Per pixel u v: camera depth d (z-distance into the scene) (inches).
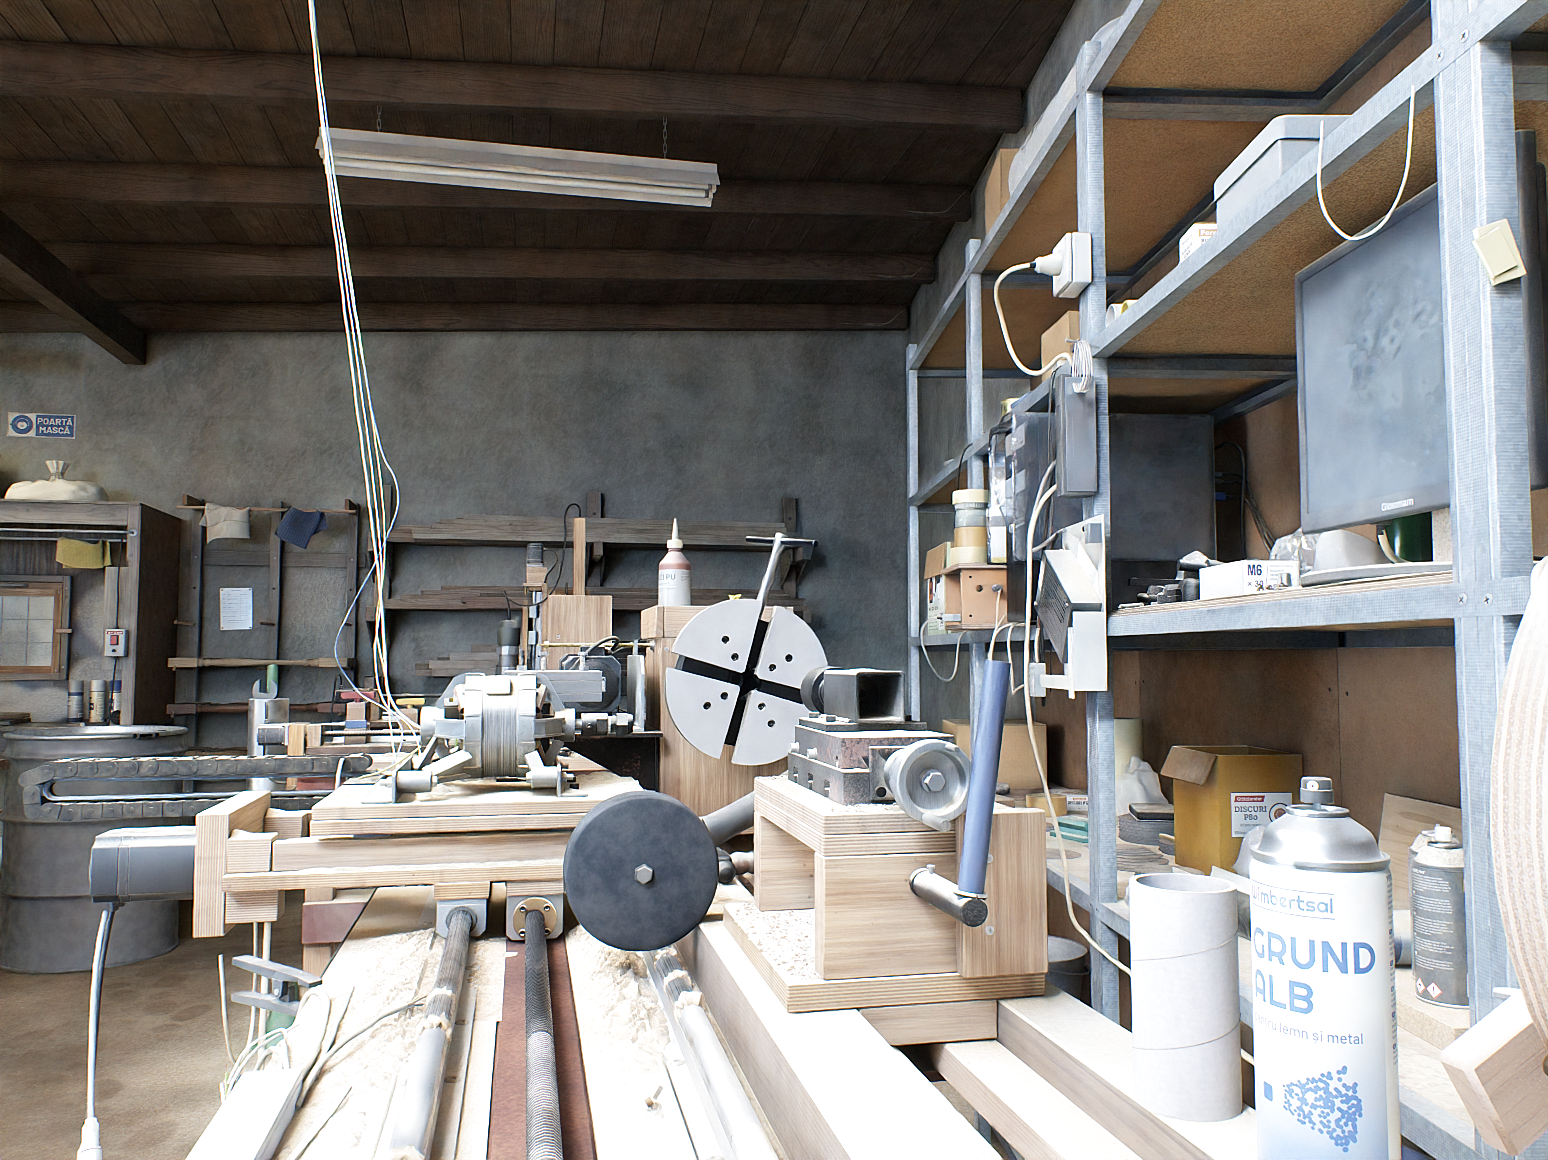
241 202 167.91
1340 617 44.46
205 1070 126.46
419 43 138.06
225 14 129.44
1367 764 72.14
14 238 168.73
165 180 165.71
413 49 139.33
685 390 250.85
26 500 198.82
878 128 156.62
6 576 212.20
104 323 205.04
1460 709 37.22
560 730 61.59
